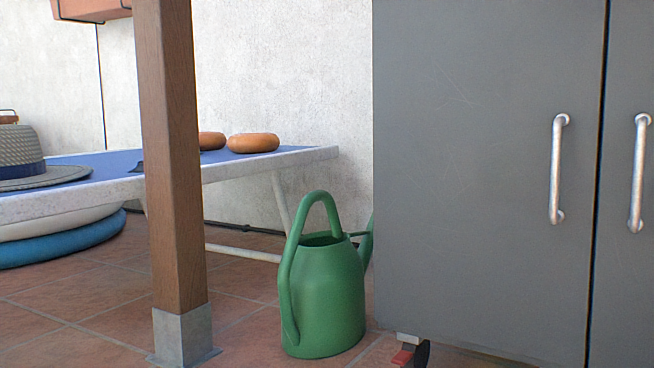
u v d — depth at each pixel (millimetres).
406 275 772
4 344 1015
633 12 573
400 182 756
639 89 580
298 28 1636
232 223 1911
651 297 602
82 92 2302
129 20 2065
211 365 918
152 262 912
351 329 963
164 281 901
